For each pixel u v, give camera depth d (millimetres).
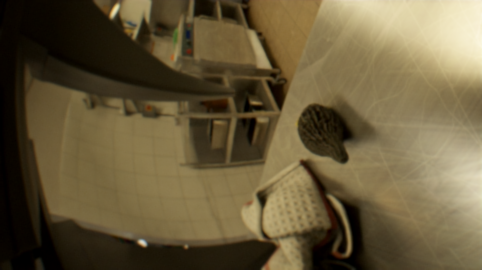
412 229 101
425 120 117
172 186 943
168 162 1099
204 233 771
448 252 83
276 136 222
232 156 1563
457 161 99
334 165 155
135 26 1939
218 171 1343
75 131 480
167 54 2152
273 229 108
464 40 113
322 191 150
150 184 807
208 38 1805
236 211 1105
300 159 185
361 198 131
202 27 1898
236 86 1796
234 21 2851
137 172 797
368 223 121
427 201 102
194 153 1348
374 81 147
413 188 110
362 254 116
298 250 98
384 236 111
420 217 101
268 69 1962
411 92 127
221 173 1343
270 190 147
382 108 138
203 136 1562
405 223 105
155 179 880
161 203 743
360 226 125
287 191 140
